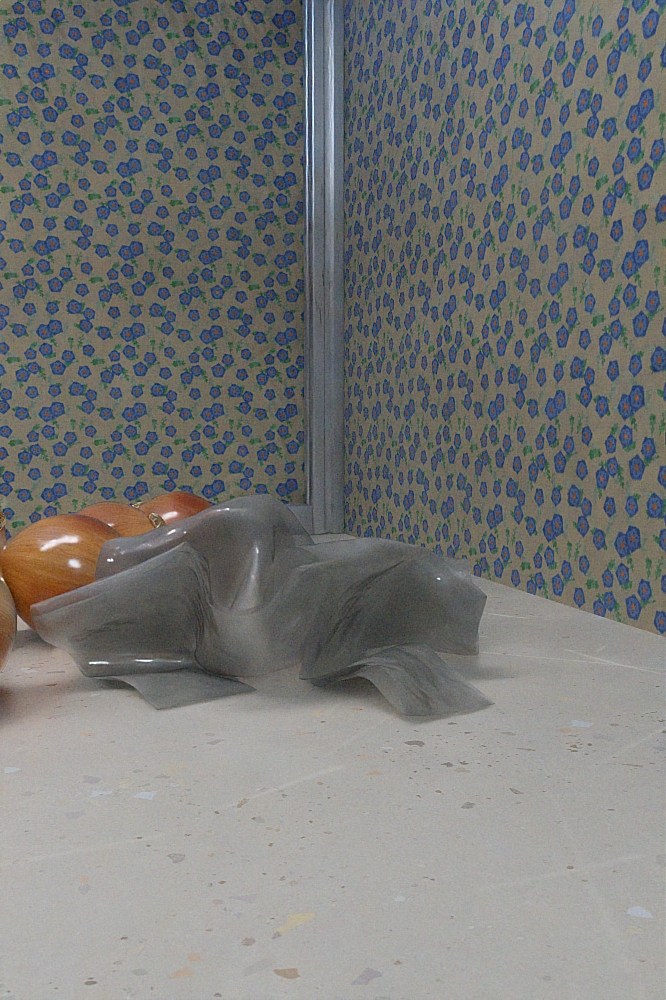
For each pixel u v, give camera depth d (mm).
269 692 492
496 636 620
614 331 660
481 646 592
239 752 402
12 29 1071
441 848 312
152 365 1147
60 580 575
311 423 1182
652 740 418
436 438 935
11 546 596
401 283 1006
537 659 560
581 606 707
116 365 1133
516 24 773
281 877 292
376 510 1092
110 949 253
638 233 633
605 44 663
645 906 275
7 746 411
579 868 298
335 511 1192
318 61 1141
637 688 499
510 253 791
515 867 299
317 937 258
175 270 1146
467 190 860
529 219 761
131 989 235
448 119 892
